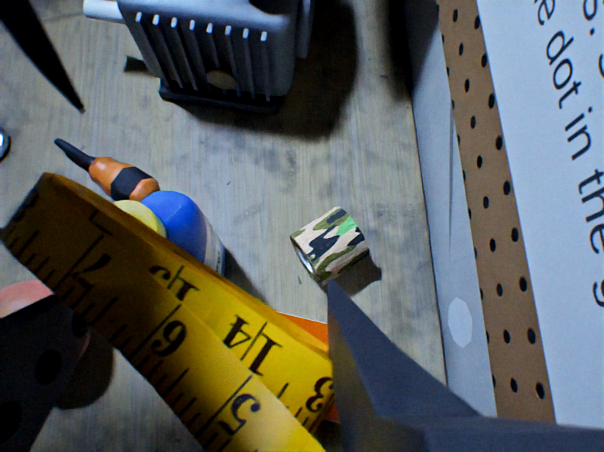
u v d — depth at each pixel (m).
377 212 0.429
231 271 0.410
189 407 0.103
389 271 0.416
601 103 0.160
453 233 0.373
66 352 0.112
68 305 0.112
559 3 0.181
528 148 0.210
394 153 0.444
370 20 0.479
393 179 0.438
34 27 0.090
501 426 0.053
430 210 0.427
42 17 0.463
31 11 0.089
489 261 0.258
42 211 0.110
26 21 0.089
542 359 0.208
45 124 0.435
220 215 0.422
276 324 0.114
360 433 0.083
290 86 0.428
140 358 0.109
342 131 0.447
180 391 0.105
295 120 0.448
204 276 0.114
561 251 0.188
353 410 0.088
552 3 0.185
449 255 0.381
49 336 0.106
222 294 0.113
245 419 0.100
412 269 0.417
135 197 0.390
